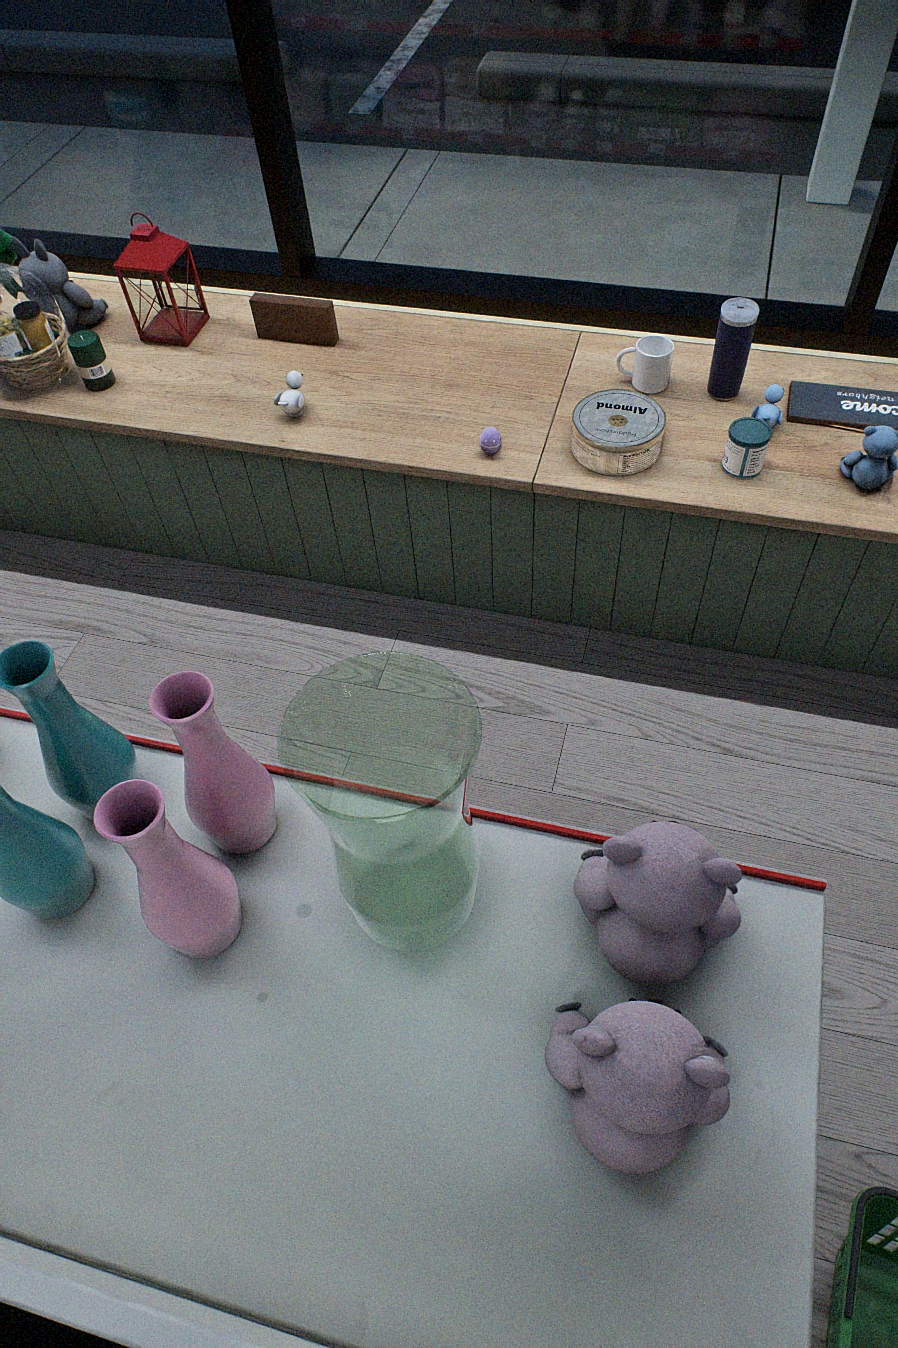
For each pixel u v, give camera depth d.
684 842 0.499
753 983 0.582
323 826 0.664
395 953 0.605
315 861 0.648
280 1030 0.579
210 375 2.166
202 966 0.606
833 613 1.983
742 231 3.307
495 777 1.990
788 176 3.535
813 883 0.616
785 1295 0.484
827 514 1.789
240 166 3.815
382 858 0.647
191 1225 0.516
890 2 2.890
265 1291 0.496
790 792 1.933
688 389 2.046
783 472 1.867
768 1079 0.547
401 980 0.594
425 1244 0.505
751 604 2.025
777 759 1.983
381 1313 0.487
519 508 1.981
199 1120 0.549
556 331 2.206
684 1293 0.486
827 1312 1.396
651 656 2.168
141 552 2.461
